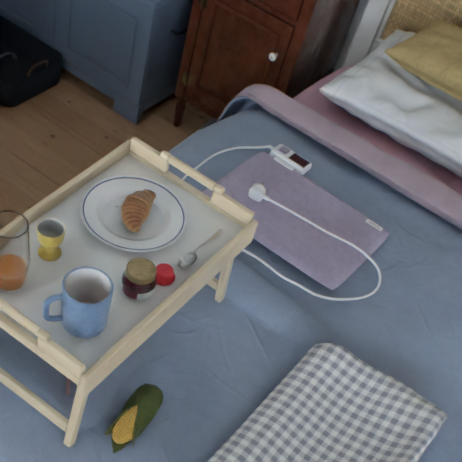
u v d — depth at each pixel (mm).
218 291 1629
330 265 1759
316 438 1480
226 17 2510
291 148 2045
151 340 1582
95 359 1257
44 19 2895
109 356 1236
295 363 1625
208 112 2794
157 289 1360
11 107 2859
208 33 2584
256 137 2044
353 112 2222
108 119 2908
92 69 2893
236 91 2658
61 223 1330
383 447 1467
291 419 1488
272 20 2414
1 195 2580
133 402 1418
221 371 1575
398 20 2487
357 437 1488
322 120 2105
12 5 2957
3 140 2744
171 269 1363
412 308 1752
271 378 1589
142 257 1397
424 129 2140
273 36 2439
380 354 1671
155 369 1540
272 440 1453
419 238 1911
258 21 2446
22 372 1487
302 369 1557
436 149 2132
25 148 2737
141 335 1295
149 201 1429
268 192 1873
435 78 2144
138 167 1529
